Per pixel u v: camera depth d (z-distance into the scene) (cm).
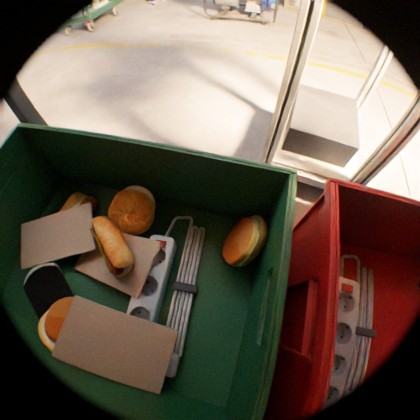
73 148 41.0
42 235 43.5
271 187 35.1
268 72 122.9
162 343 34.0
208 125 99.1
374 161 51.4
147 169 40.7
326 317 21.6
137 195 45.0
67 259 45.2
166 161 36.6
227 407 30.2
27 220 46.6
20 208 44.0
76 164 47.2
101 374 29.3
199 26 162.9
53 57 150.7
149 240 41.7
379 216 33.4
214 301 41.0
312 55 136.5
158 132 97.4
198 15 178.8
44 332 30.9
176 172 38.9
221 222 49.3
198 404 30.5
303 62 38.7
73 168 49.6
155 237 43.3
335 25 177.1
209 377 34.4
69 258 45.3
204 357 36.1
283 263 24.6
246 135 95.6
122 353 31.7
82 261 44.2
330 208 28.1
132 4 217.2
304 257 36.2
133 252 41.6
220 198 43.1
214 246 46.5
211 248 46.3
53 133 37.8
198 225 49.0
